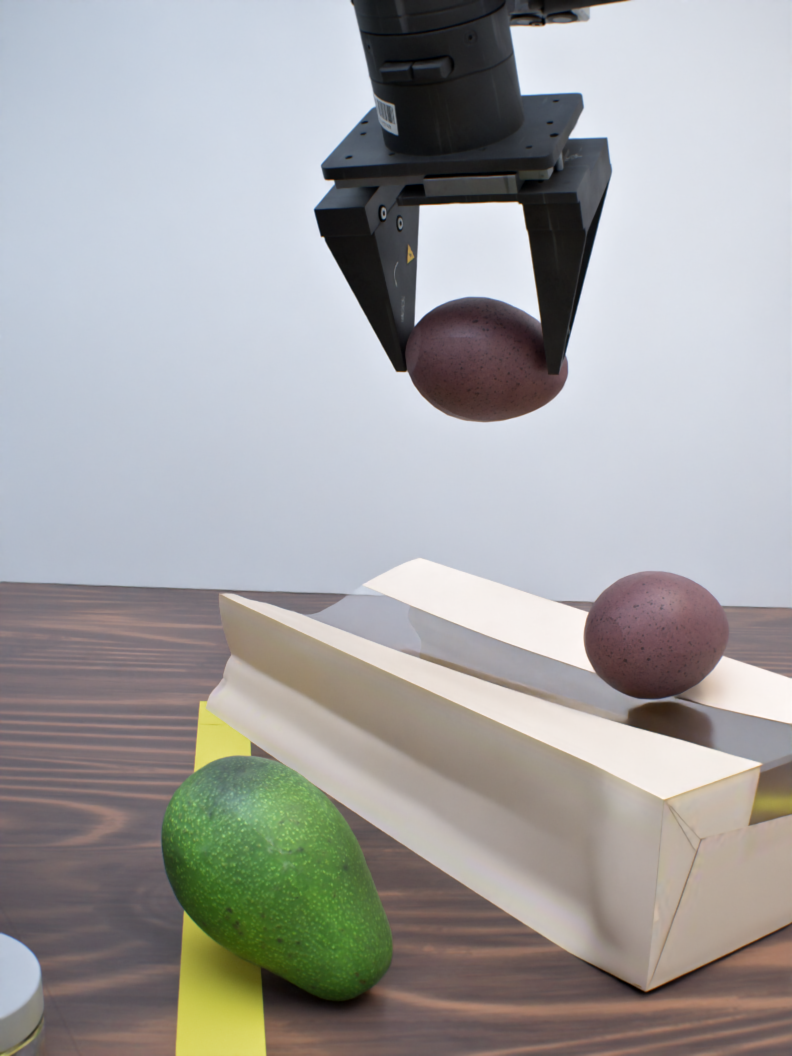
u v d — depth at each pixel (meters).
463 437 0.944
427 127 0.443
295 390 0.914
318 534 0.944
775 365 0.971
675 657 0.489
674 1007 0.396
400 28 0.415
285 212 0.879
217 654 0.772
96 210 0.855
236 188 0.868
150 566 0.929
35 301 0.864
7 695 0.657
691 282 0.943
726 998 0.402
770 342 0.966
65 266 0.861
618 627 0.492
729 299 0.951
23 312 0.864
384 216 0.495
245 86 0.850
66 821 0.505
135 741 0.608
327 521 0.943
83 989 0.378
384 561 0.959
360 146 0.475
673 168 0.917
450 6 0.408
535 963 0.422
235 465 0.920
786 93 0.915
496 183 0.446
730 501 0.994
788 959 0.431
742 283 0.950
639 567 0.995
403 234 0.519
